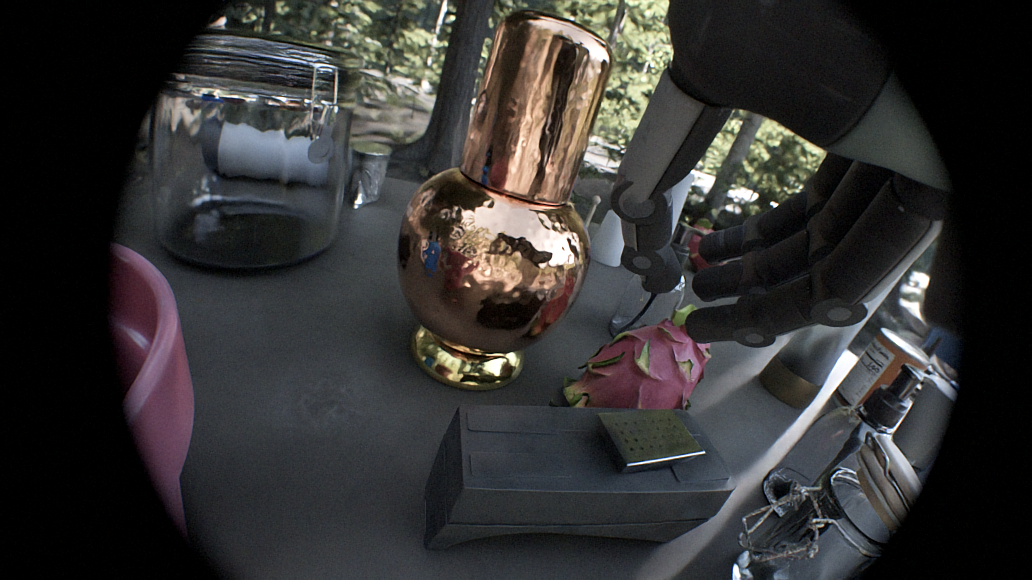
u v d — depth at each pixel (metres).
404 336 0.315
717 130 0.105
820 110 0.065
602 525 0.174
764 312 0.133
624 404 0.261
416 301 0.241
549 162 0.218
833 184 0.125
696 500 0.181
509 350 0.262
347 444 0.213
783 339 0.593
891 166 0.069
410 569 0.166
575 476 0.166
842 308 0.110
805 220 0.142
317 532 0.165
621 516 0.173
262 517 0.161
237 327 0.259
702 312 0.157
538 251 0.219
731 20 0.066
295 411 0.219
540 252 0.220
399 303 0.354
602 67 0.203
